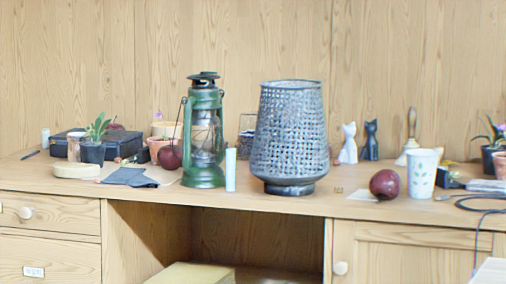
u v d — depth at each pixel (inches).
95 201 130.96
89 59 154.18
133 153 145.39
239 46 144.93
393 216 116.15
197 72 148.06
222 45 145.84
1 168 140.81
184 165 127.12
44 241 135.05
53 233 134.28
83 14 153.09
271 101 120.67
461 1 132.66
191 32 147.22
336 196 122.24
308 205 119.66
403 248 117.46
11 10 157.56
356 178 129.95
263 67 144.21
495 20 131.59
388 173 118.30
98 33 152.77
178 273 139.06
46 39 156.26
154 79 150.81
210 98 126.03
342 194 123.00
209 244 151.83
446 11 133.58
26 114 160.17
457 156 136.64
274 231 147.56
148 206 140.09
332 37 139.75
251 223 148.66
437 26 134.36
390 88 138.17
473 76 133.90
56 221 133.74
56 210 133.42
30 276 136.87
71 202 132.33
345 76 140.12
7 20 158.17
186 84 149.07
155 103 151.51
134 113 153.12
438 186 124.82
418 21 135.13
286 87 119.50
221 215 150.19
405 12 135.52
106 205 130.49
